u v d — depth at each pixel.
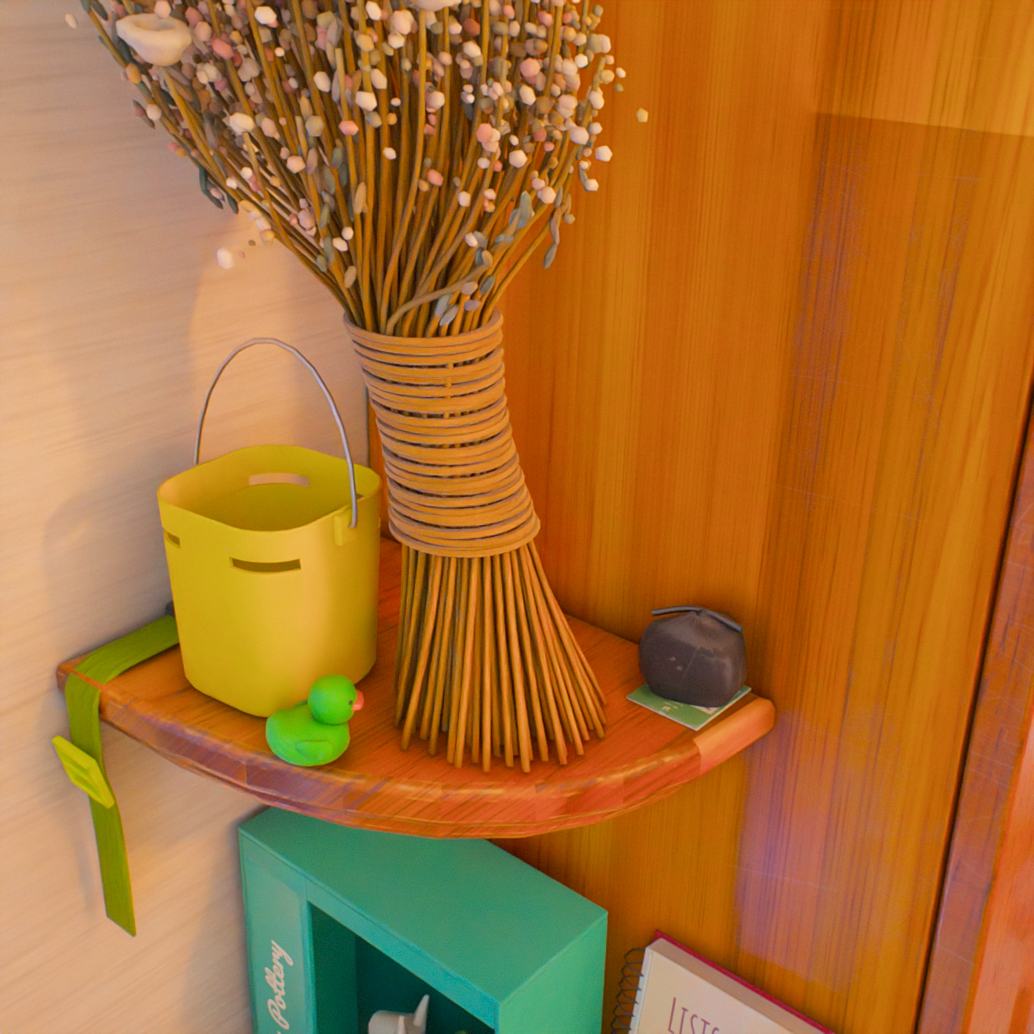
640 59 0.495
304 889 0.635
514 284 0.569
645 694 0.539
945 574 0.475
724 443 0.521
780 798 0.557
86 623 0.567
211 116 0.436
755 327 0.496
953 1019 0.535
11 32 0.470
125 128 0.515
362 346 0.457
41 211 0.498
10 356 0.505
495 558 0.483
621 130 0.509
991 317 0.437
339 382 0.640
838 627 0.512
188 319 0.562
